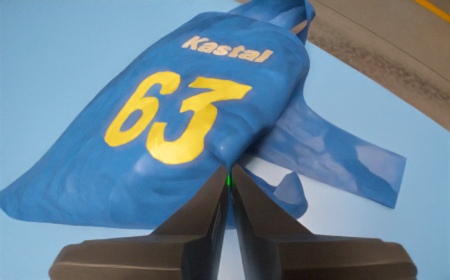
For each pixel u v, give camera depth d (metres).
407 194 0.211
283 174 0.229
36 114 0.282
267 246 0.058
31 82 0.298
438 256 0.192
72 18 0.324
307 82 0.255
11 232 0.241
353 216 0.211
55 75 0.296
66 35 0.316
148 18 0.306
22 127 0.279
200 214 0.081
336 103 0.245
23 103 0.290
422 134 0.225
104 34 0.307
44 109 0.283
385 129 0.231
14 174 0.261
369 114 0.238
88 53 0.300
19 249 0.234
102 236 0.230
